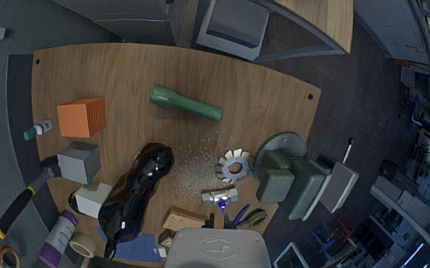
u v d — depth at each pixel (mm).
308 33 1011
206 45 842
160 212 374
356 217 2544
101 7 286
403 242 2090
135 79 261
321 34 291
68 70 222
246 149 348
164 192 353
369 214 2905
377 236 2180
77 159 223
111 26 480
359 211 2453
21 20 96
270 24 957
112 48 231
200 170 347
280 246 2030
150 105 283
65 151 228
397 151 2113
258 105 317
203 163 342
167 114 294
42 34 200
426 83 994
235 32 734
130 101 273
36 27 163
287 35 1001
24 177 192
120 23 454
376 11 597
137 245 412
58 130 257
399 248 1418
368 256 2373
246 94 305
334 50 333
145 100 278
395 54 941
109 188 315
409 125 1993
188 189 360
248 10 695
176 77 274
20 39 125
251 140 342
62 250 223
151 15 392
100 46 224
